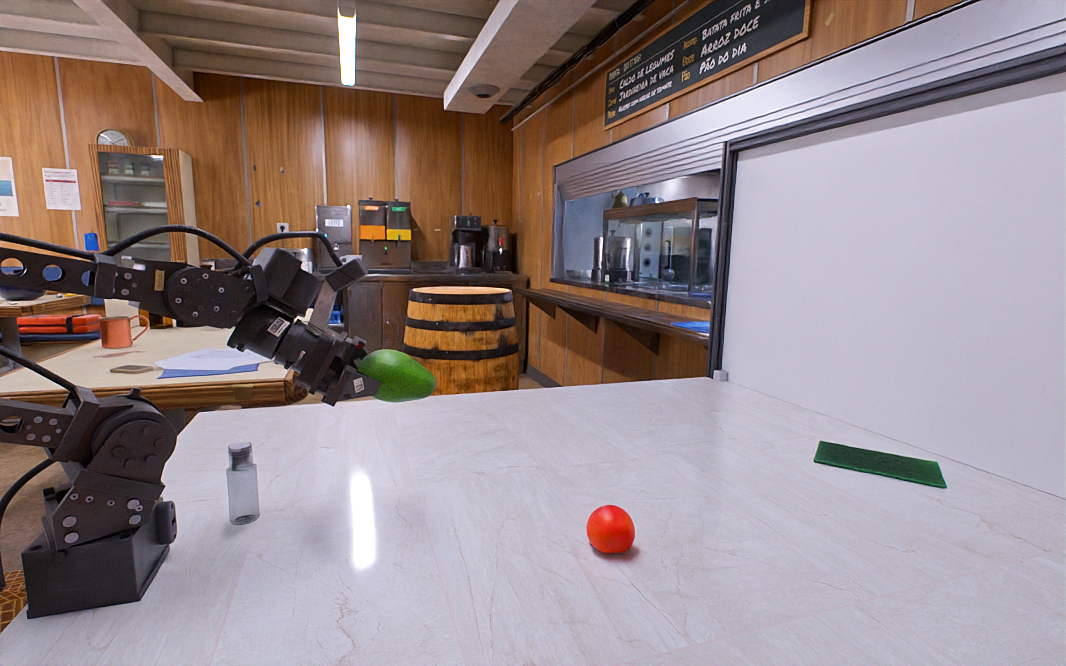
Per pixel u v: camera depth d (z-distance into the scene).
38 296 3.276
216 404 1.388
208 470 0.833
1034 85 0.807
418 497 0.756
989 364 0.876
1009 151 0.840
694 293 2.686
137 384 1.363
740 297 1.427
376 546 0.630
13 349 3.278
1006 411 0.855
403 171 4.758
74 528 0.496
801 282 1.233
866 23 1.591
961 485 0.830
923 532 0.686
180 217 3.979
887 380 1.043
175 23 3.152
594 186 3.511
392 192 4.756
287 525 0.673
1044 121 0.797
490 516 0.706
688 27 2.383
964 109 0.898
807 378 1.226
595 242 3.861
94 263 0.502
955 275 0.920
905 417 1.012
